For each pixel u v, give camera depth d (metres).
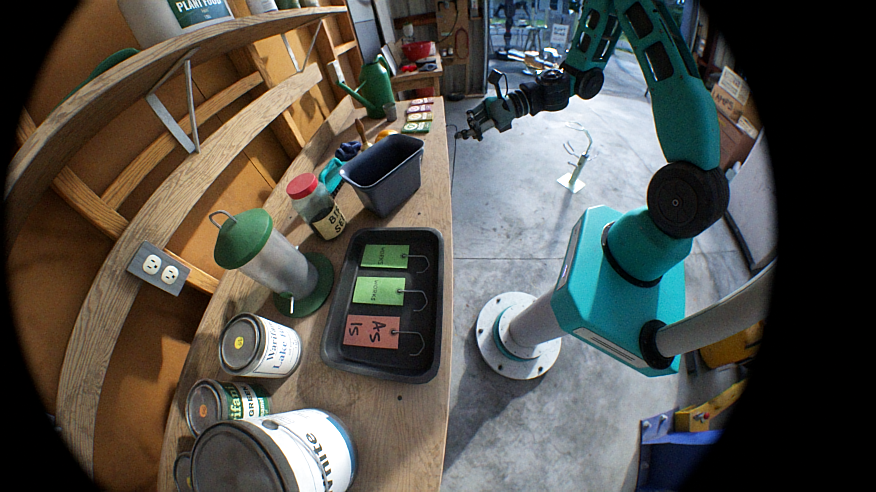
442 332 0.354
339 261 0.497
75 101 0.062
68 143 0.088
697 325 0.116
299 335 0.402
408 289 0.416
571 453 0.566
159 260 0.270
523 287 1.138
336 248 0.524
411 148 0.521
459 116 2.538
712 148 0.101
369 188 0.436
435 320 0.335
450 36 2.297
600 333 0.249
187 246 0.418
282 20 0.326
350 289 0.439
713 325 0.090
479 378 0.918
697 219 0.133
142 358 0.272
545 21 5.360
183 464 0.163
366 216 0.568
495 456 0.674
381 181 0.442
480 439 0.742
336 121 0.944
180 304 0.388
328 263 0.490
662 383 0.546
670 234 0.182
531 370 0.838
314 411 0.287
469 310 1.141
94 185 0.204
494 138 2.090
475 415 0.816
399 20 2.339
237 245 0.279
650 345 0.192
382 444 0.261
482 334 1.006
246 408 0.264
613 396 0.646
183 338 0.381
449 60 2.578
